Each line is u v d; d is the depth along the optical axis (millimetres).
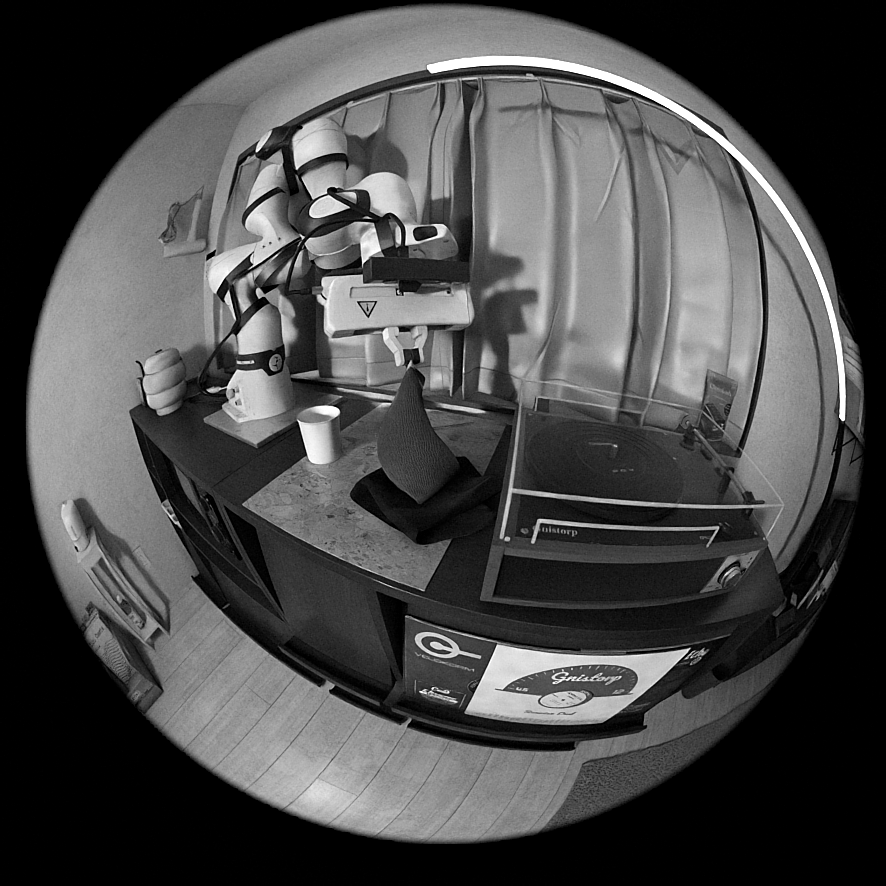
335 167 375
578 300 554
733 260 347
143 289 573
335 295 326
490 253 579
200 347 974
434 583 275
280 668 709
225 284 448
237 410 595
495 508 385
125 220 283
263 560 463
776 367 353
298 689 644
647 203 394
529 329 577
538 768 361
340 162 371
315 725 510
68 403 276
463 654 338
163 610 676
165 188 400
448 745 511
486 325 641
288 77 330
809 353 251
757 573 182
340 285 329
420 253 368
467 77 339
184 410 643
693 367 471
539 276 527
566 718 316
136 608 497
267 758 253
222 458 447
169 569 805
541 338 566
